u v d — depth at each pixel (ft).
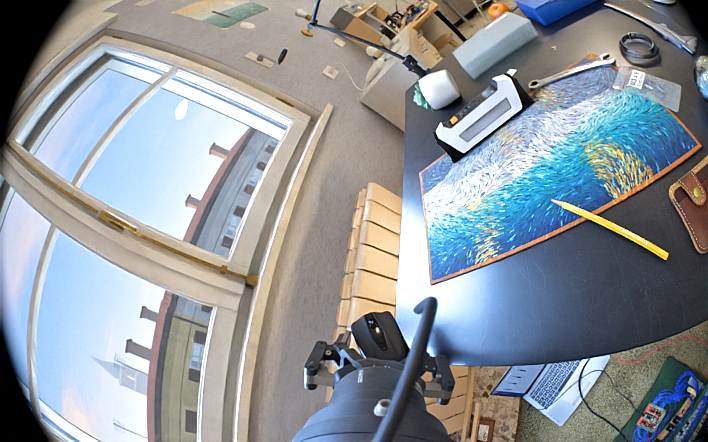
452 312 0.891
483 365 0.681
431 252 1.113
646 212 0.353
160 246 1.349
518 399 2.108
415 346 0.171
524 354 0.579
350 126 3.227
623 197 0.429
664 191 0.292
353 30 4.052
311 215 2.353
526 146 0.823
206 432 1.060
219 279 1.627
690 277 0.176
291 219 2.191
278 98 2.604
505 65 1.062
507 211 0.828
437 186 1.251
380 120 3.809
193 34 1.775
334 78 3.371
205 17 1.932
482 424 2.252
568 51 0.657
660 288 0.268
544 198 0.700
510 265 0.753
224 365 1.430
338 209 2.604
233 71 2.223
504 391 1.947
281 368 1.655
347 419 0.271
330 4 4.867
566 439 1.278
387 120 3.961
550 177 0.695
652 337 0.246
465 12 6.647
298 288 2.018
